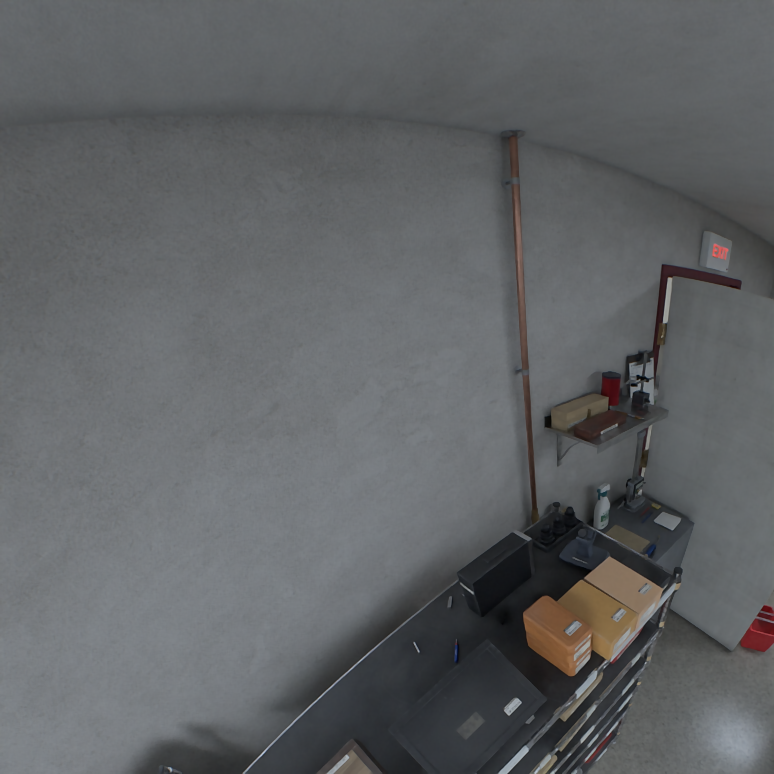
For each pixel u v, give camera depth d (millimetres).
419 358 720
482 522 1303
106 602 404
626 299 1040
